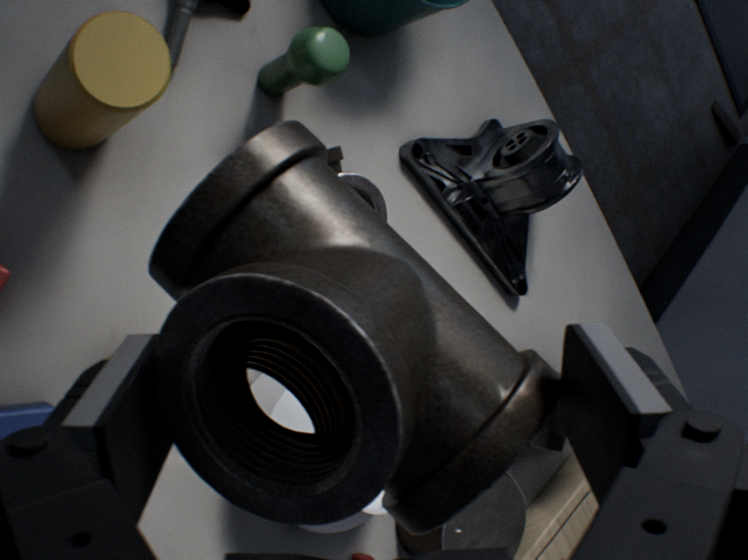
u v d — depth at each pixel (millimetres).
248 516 406
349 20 437
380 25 436
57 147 344
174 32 371
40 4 337
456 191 498
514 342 539
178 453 382
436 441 127
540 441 509
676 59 1626
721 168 1744
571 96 1373
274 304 107
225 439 123
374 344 104
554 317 567
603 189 1428
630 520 68
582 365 123
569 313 579
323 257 125
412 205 482
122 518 69
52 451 90
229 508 399
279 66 390
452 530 435
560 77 1355
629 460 102
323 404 173
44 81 311
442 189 492
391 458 108
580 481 542
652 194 1539
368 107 461
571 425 131
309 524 118
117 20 275
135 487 111
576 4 1395
